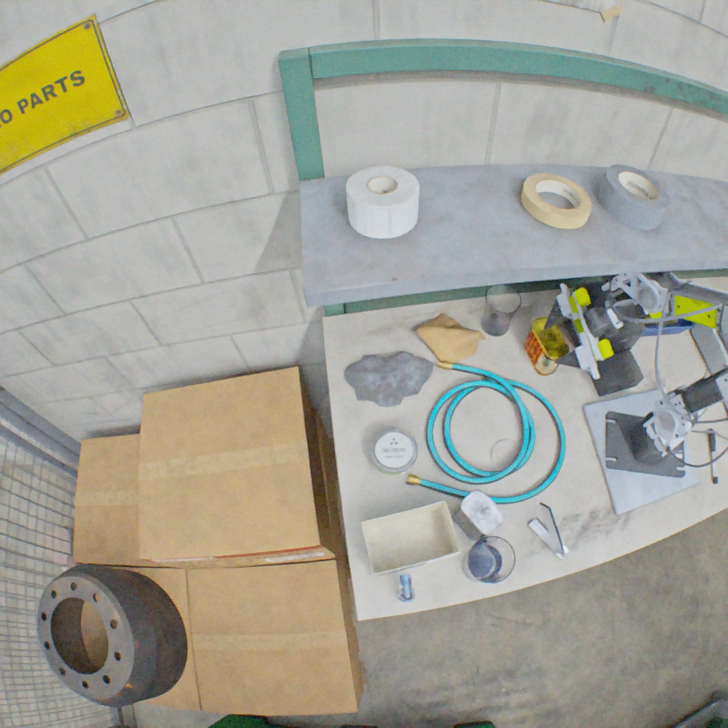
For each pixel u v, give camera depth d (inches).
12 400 40.71
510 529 28.47
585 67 19.85
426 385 34.75
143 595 36.34
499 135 26.55
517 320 37.81
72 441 53.32
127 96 19.41
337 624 40.85
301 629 40.54
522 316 38.03
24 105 16.69
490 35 19.81
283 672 37.80
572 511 28.76
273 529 35.92
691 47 18.44
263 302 38.85
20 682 42.63
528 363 35.47
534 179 24.02
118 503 47.84
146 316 37.40
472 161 28.44
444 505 27.72
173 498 37.33
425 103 23.99
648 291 23.57
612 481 29.20
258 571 44.01
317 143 23.59
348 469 31.37
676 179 26.67
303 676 37.60
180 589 42.51
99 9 13.81
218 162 25.45
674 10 16.10
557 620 52.77
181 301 36.64
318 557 44.27
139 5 14.62
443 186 24.96
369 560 25.37
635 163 28.85
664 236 22.87
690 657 45.05
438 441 32.26
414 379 34.08
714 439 29.95
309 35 18.99
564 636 51.27
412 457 30.19
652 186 22.91
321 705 35.75
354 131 25.30
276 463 39.15
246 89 21.30
